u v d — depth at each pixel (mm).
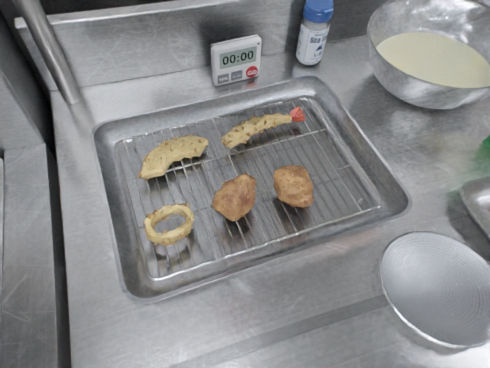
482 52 605
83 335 385
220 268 425
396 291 413
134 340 383
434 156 533
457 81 572
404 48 613
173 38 567
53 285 412
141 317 395
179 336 386
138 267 421
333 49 662
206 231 433
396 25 623
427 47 616
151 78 603
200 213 446
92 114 553
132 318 395
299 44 614
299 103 582
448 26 625
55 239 452
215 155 518
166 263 414
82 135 530
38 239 441
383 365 380
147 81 598
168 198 476
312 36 589
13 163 499
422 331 400
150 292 404
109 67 572
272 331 383
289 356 380
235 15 571
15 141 504
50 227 450
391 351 387
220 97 542
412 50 611
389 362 382
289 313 403
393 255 446
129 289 385
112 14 519
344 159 523
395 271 435
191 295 409
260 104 569
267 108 572
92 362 372
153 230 418
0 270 421
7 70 451
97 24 519
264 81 610
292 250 410
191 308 402
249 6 568
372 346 389
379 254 446
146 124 525
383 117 573
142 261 428
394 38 627
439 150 540
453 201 492
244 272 426
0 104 458
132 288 391
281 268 430
